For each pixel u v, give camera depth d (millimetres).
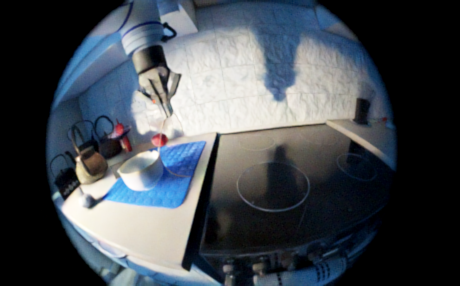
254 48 480
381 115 491
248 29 438
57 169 420
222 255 171
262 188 292
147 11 142
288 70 509
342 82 479
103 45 241
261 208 242
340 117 570
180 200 273
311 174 291
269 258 178
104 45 242
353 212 157
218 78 558
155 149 589
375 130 372
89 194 266
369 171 219
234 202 270
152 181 288
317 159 338
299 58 472
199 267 199
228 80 559
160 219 232
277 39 445
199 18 420
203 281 293
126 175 254
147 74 242
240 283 336
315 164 321
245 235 196
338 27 269
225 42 477
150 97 291
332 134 460
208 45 487
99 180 406
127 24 138
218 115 637
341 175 252
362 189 188
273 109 602
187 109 633
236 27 438
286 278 190
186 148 531
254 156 425
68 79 279
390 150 220
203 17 418
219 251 178
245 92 579
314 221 181
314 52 442
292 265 162
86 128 717
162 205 263
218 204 273
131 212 251
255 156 424
